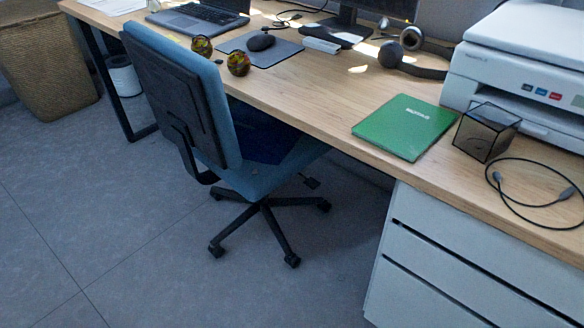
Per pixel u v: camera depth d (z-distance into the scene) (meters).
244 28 1.215
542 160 0.687
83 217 1.562
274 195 1.647
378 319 1.094
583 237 0.552
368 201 1.611
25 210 1.597
